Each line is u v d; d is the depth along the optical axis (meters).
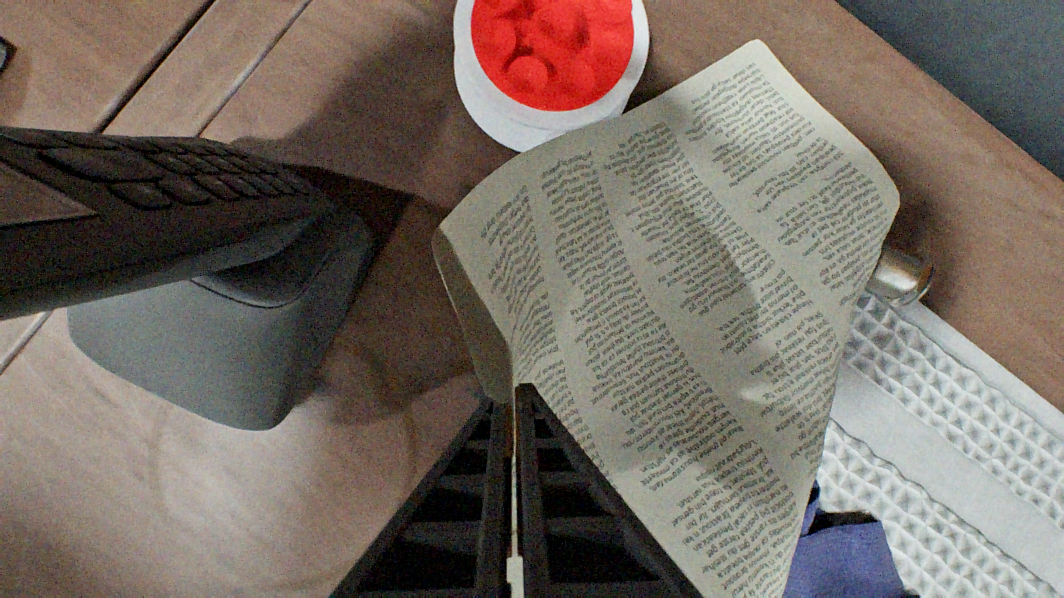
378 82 0.221
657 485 0.188
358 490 0.210
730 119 0.232
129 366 0.170
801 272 0.200
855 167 0.210
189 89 0.213
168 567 0.202
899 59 0.244
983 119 0.247
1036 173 0.247
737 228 0.217
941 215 0.241
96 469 0.202
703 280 0.214
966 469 0.232
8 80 0.207
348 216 0.187
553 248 0.182
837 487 0.226
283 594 0.205
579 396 0.194
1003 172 0.245
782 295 0.200
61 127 0.208
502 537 0.076
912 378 0.232
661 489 0.187
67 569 0.199
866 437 0.229
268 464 0.208
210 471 0.206
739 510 0.180
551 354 0.185
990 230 0.243
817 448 0.187
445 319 0.217
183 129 0.212
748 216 0.217
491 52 0.185
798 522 0.182
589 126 0.202
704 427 0.193
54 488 0.200
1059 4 0.208
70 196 0.097
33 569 0.198
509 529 0.105
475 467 0.105
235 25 0.216
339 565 0.208
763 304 0.202
